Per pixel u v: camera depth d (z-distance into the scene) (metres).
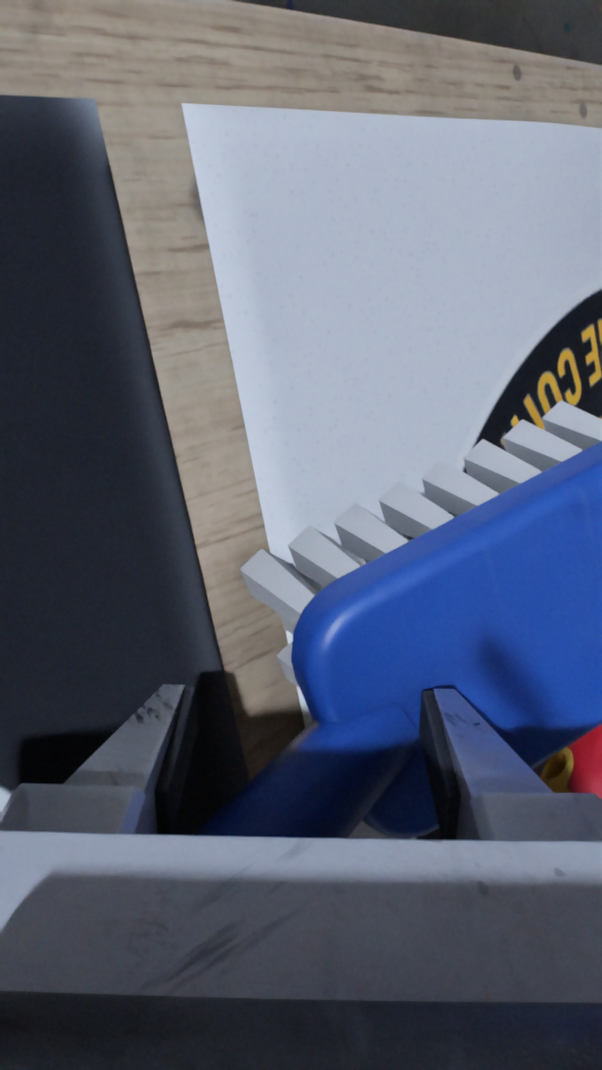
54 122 0.127
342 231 0.173
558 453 0.163
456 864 0.075
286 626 0.167
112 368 0.139
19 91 0.122
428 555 0.133
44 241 0.128
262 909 0.070
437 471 0.170
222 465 0.158
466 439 0.213
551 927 0.068
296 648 0.134
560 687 0.151
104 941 0.066
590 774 0.237
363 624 0.129
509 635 0.142
